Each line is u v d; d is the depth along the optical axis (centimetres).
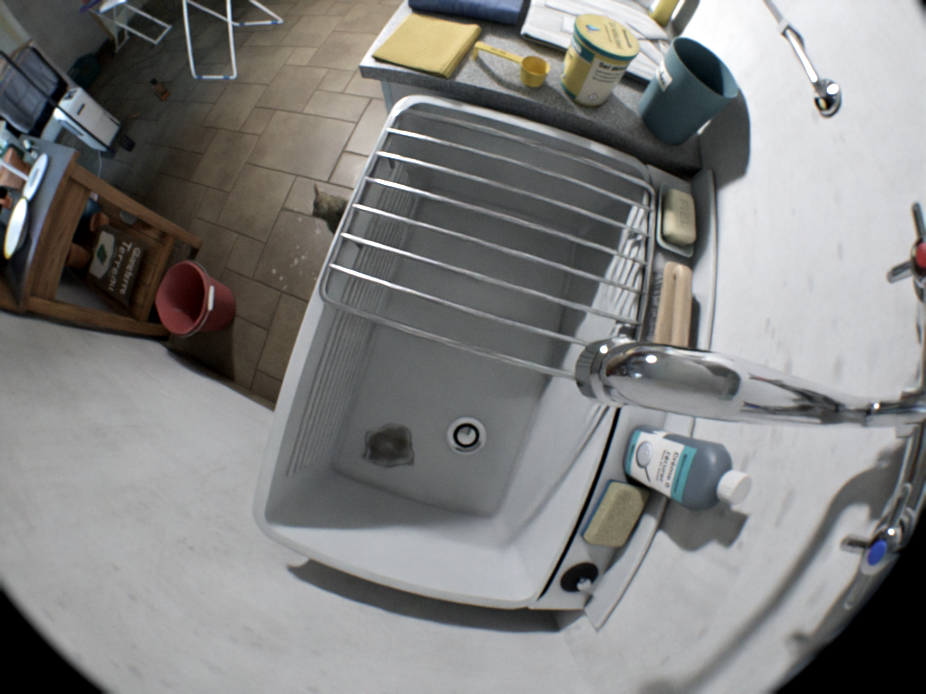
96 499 23.2
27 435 19.8
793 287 22.3
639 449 32.9
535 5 52.9
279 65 169.1
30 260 48.3
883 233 10.0
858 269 13.2
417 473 59.8
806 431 14.7
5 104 63.8
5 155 50.1
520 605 29.9
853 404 6.7
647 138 46.9
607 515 31.2
